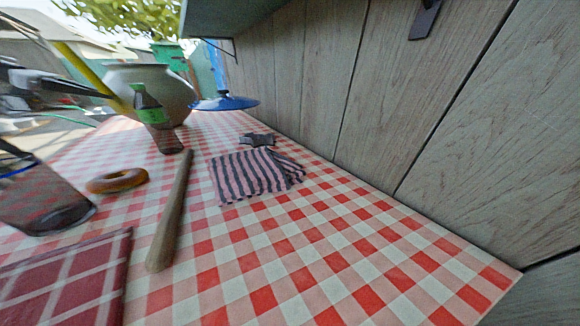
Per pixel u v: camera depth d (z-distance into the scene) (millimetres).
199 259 233
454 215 264
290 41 465
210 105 524
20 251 247
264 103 765
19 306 184
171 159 502
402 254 234
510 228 215
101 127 813
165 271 219
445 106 230
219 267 223
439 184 268
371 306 184
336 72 366
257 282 206
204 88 3809
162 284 206
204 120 900
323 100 429
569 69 150
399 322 172
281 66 545
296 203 328
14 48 4019
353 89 345
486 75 191
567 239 180
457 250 238
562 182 172
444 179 260
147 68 606
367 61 301
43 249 250
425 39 225
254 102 580
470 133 218
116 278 207
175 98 650
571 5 140
